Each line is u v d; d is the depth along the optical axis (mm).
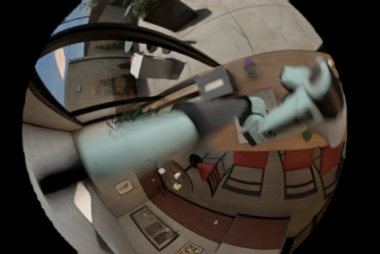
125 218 2355
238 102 238
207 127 97
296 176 878
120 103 1628
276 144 452
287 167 575
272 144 472
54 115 437
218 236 1505
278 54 290
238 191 688
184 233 1833
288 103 113
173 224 2217
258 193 567
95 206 1341
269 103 431
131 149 53
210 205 2549
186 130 88
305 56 145
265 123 194
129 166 51
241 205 1807
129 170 52
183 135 85
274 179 1224
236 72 515
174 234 1847
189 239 1597
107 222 1308
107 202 2229
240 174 1718
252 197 1585
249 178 1594
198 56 721
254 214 1560
